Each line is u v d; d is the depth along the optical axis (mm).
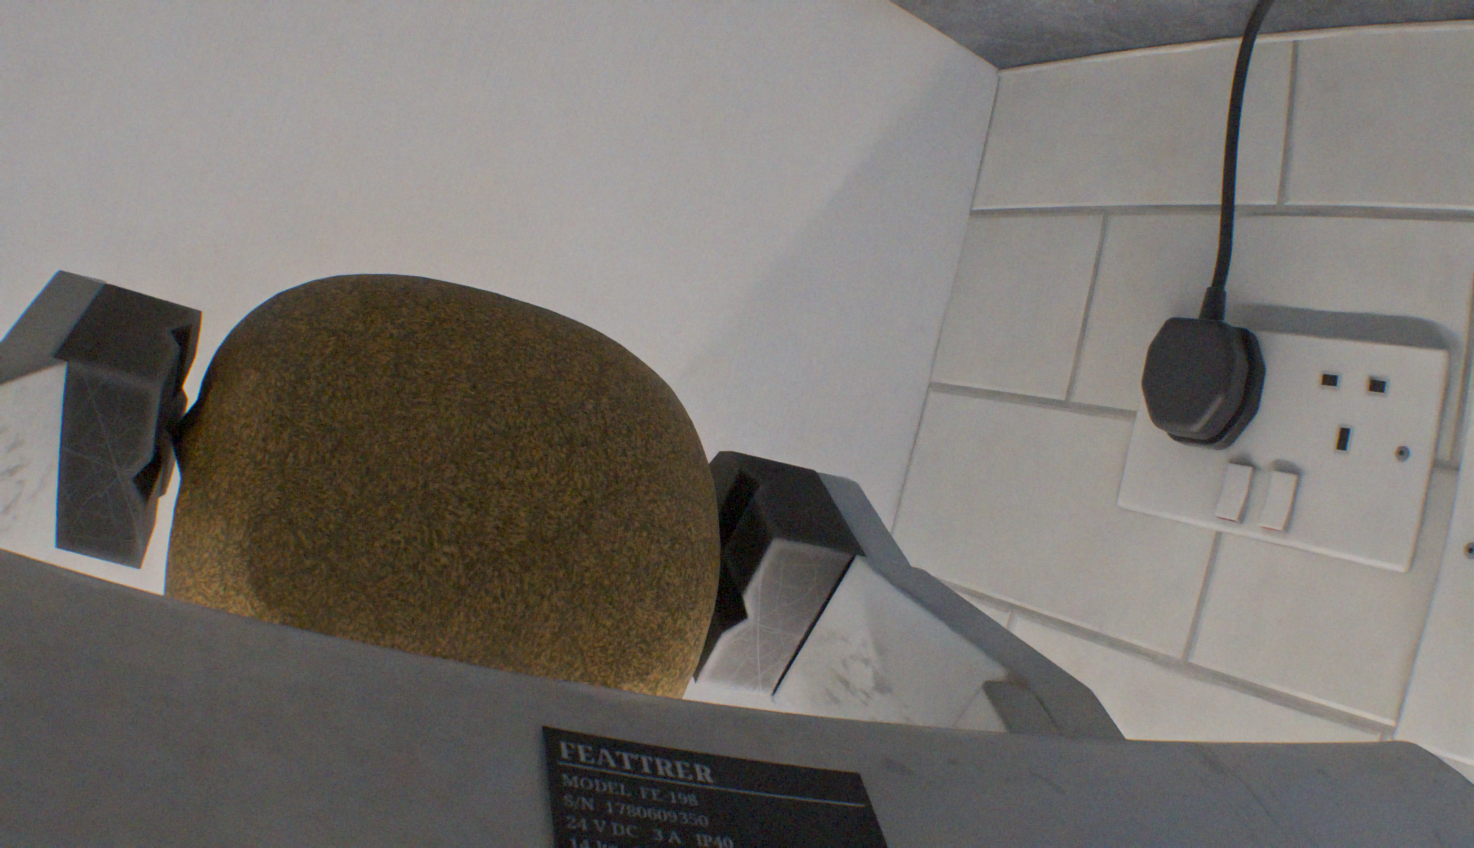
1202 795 59
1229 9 398
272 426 68
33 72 290
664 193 453
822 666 92
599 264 441
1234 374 365
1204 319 380
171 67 324
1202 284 420
